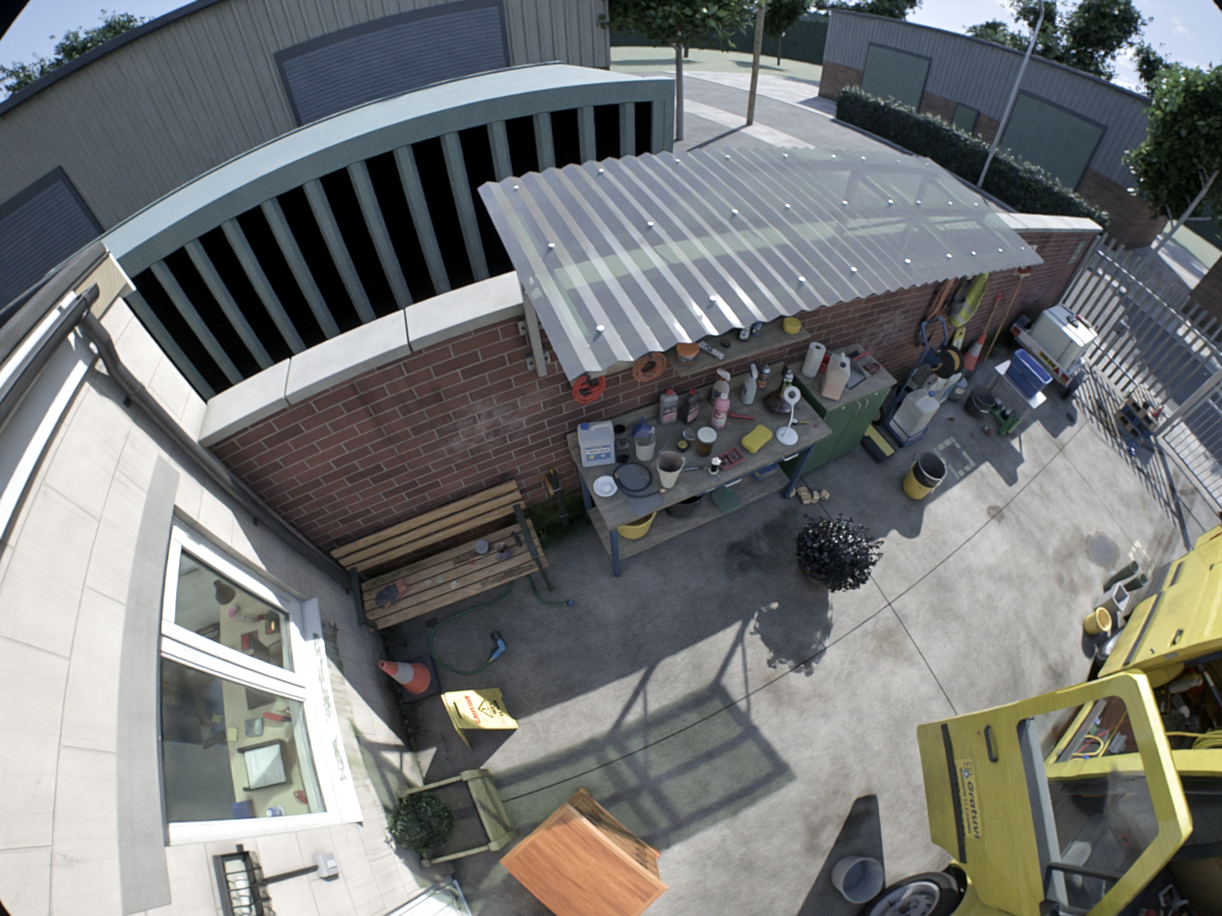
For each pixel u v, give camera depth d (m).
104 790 0.474
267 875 0.790
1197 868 0.719
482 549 2.676
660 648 2.772
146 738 0.668
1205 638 1.175
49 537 0.578
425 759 2.325
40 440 0.583
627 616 2.903
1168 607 1.709
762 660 2.692
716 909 1.778
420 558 2.893
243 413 1.475
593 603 2.959
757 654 2.717
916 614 2.777
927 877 1.542
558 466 2.777
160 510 1.073
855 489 3.415
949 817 1.503
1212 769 0.690
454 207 2.306
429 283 2.628
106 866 0.380
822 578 2.599
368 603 2.504
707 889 1.860
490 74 3.164
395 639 2.627
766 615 2.867
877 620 2.783
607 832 1.681
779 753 2.333
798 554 2.725
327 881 1.008
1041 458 3.547
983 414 3.898
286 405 1.551
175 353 1.919
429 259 2.468
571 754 2.387
